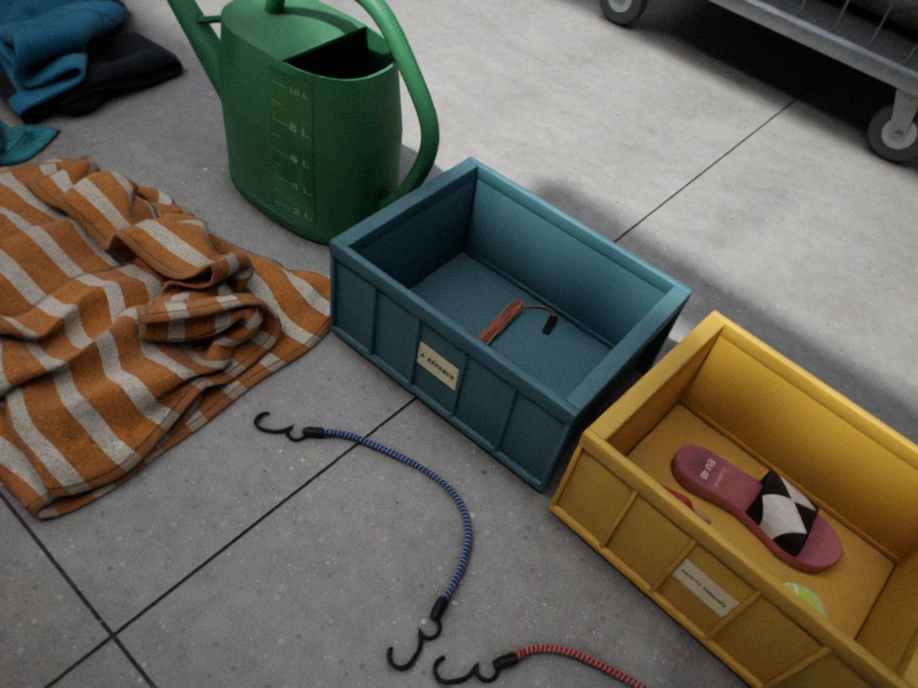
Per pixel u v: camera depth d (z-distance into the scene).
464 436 0.901
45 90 1.178
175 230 0.939
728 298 1.143
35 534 0.747
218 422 0.865
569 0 1.801
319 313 0.992
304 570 0.762
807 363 1.072
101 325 0.876
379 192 1.046
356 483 0.838
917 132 1.431
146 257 0.918
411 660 0.712
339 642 0.719
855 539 0.866
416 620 0.744
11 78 1.212
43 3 1.288
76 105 1.200
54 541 0.745
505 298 1.052
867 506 0.843
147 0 1.508
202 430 0.855
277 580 0.751
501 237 1.041
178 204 1.108
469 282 1.064
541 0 1.778
